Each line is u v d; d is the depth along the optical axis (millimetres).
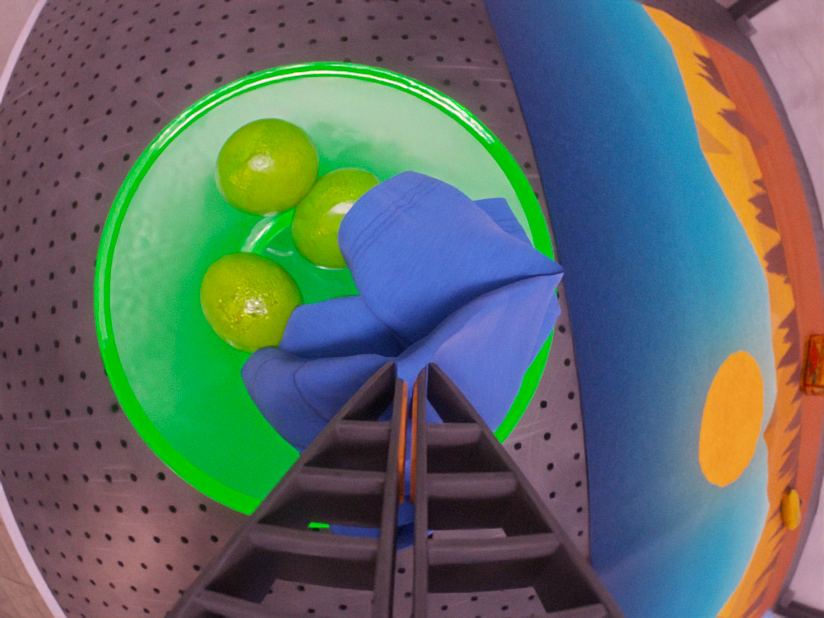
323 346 170
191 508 207
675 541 283
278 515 62
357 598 225
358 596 225
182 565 199
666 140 314
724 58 387
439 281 171
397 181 196
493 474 69
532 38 288
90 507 185
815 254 411
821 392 321
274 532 54
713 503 295
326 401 136
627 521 270
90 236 204
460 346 128
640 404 280
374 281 169
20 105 181
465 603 241
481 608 243
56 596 155
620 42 318
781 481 349
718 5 444
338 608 221
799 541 400
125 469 198
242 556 51
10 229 182
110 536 187
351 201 180
